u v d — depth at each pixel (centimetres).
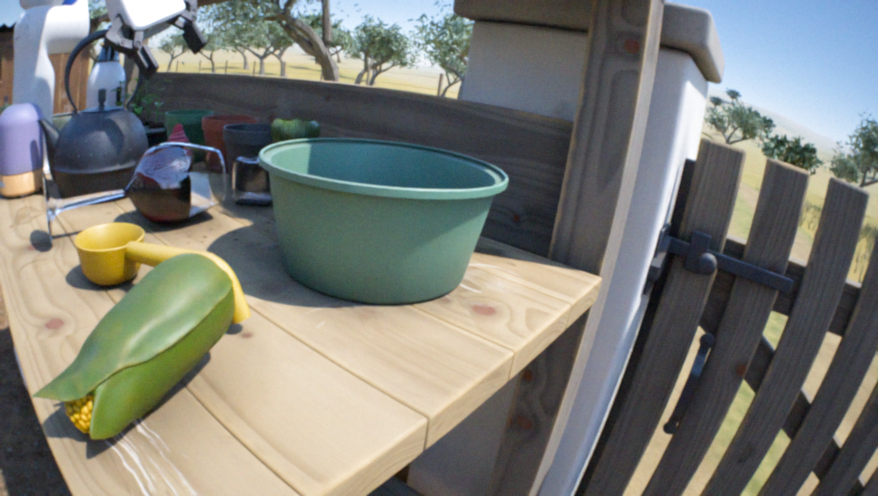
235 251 46.8
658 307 72.2
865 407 52.9
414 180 55.8
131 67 125.5
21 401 108.0
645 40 46.7
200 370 28.1
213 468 20.8
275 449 23.3
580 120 53.2
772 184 58.2
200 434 22.8
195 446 21.8
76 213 49.0
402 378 31.7
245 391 27.3
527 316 43.1
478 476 89.2
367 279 39.4
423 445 28.9
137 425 21.7
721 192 63.0
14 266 33.3
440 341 37.0
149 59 48.3
